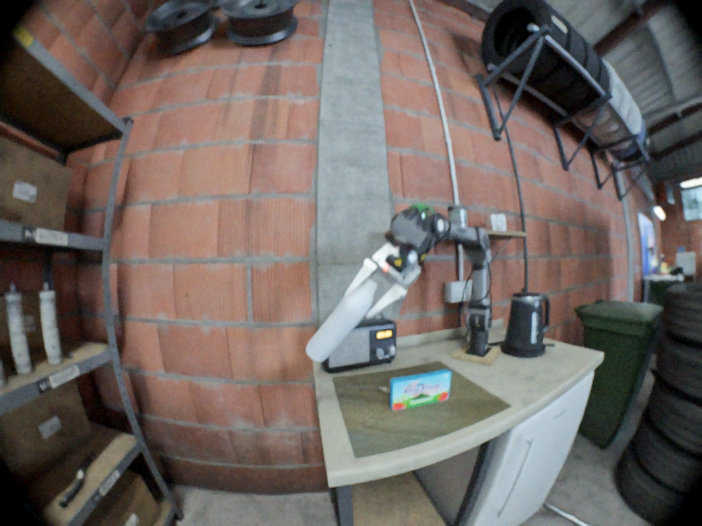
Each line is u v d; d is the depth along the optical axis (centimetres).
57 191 35.7
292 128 85.4
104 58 45.1
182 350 72.2
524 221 109.1
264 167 82.6
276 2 71.6
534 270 112.5
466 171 103.0
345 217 86.6
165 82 71.2
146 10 52.8
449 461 55.3
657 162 285.9
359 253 87.2
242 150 80.6
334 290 84.6
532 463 38.4
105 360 42.9
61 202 38.4
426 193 97.1
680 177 210.3
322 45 89.7
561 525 30.6
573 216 128.3
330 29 89.0
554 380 42.7
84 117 34.8
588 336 90.4
